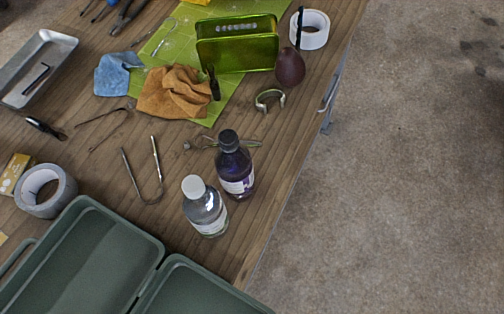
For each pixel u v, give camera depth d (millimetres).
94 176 717
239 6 943
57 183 713
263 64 811
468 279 1388
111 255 631
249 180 607
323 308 1361
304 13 863
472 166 1625
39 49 883
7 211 687
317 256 1458
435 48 1986
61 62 819
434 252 1445
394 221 1516
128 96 814
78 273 617
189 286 592
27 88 813
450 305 1346
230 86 811
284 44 873
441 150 1672
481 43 1993
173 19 927
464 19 2091
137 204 684
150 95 787
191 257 631
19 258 641
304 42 840
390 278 1404
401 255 1445
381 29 2074
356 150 1690
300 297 1384
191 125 767
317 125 1499
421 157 1658
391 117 1773
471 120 1746
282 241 1495
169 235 652
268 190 687
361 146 1699
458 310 1336
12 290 589
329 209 1554
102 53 885
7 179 694
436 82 1869
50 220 675
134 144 750
